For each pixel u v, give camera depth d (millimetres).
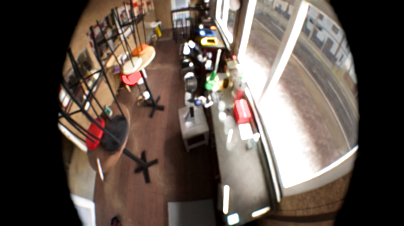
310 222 322
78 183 1078
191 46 1087
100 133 711
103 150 677
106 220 1001
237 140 983
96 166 594
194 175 1632
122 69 1140
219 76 1414
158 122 2057
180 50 3454
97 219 930
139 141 1828
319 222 260
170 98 2373
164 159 1717
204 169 1687
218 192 1116
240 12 1106
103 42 2653
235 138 992
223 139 983
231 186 787
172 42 3796
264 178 814
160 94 2423
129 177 1484
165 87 2540
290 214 511
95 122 423
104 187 1280
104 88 1837
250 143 893
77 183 1064
